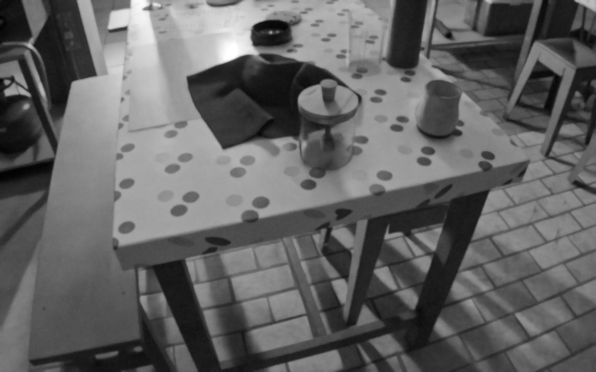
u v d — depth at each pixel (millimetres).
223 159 729
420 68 973
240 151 745
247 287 1412
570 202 1691
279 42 1050
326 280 1434
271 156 734
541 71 2171
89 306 846
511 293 1374
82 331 801
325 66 973
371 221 1041
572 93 1731
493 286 1400
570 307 1320
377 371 1191
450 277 996
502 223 1611
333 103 656
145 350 1004
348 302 1249
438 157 733
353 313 1262
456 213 866
